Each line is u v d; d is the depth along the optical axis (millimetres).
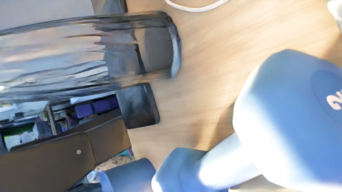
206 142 256
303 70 110
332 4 120
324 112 98
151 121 335
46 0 525
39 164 441
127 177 358
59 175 454
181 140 298
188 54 247
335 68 122
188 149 233
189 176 206
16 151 430
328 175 92
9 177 416
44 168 444
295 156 95
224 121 226
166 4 259
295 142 94
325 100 102
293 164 96
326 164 90
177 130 300
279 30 161
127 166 376
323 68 117
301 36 150
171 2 248
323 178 93
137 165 379
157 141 355
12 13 539
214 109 234
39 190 435
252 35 179
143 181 366
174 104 292
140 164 382
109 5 365
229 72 207
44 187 439
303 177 95
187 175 208
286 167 99
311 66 114
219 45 209
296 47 154
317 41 143
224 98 219
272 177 108
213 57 218
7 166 417
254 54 181
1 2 487
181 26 246
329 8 123
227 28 197
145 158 399
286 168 99
